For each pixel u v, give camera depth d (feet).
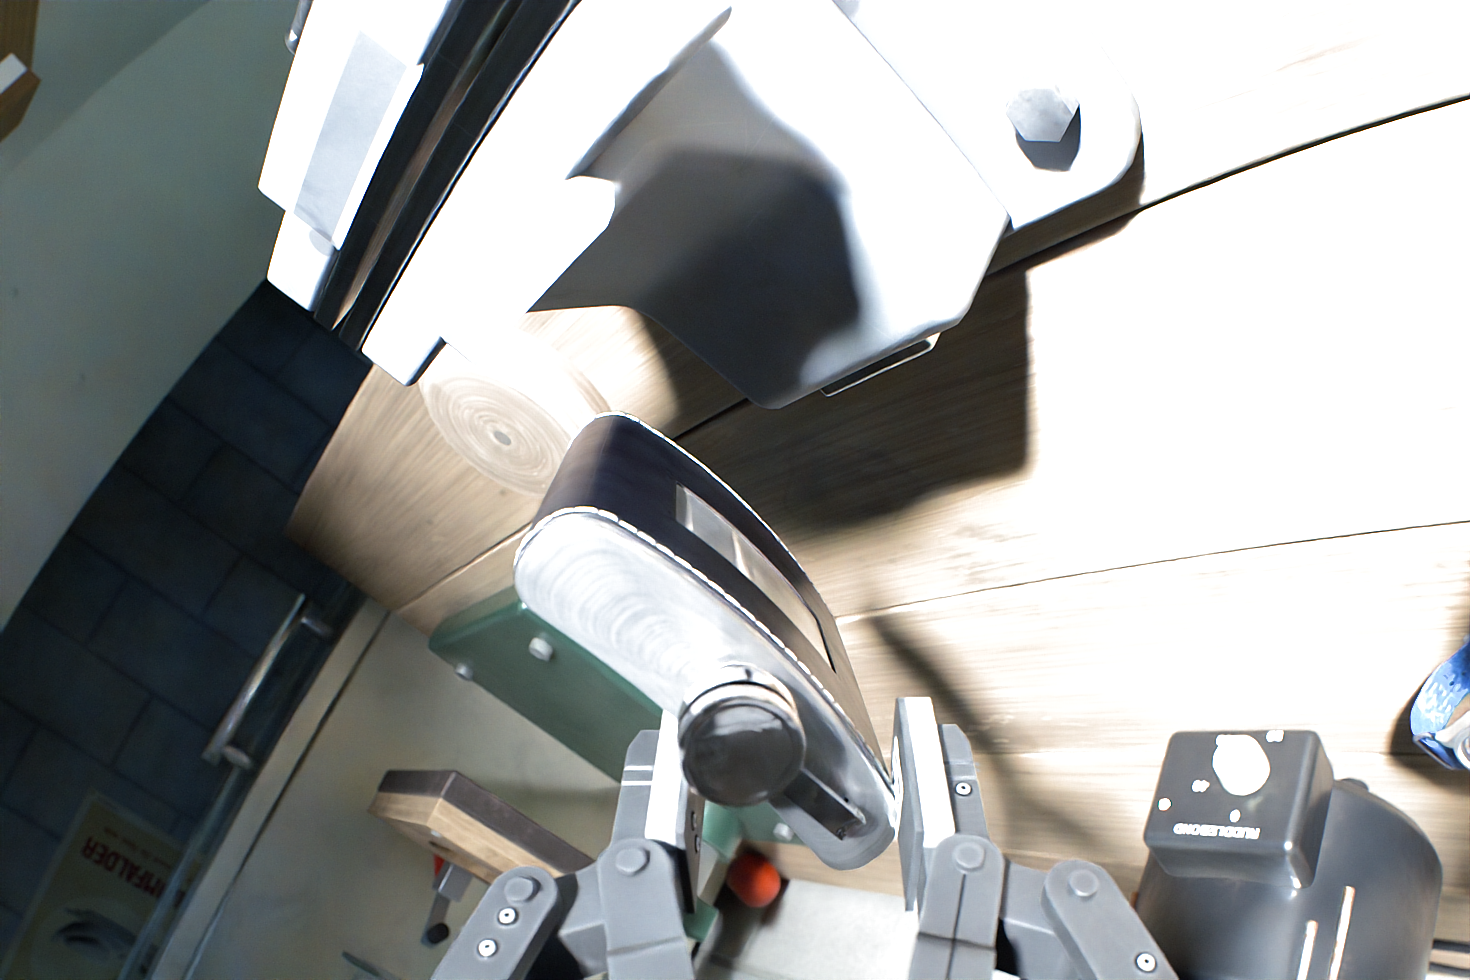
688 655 0.502
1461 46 0.351
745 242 0.632
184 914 2.572
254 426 6.341
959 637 1.457
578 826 3.346
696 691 0.484
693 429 1.297
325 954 2.827
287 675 4.195
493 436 1.413
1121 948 0.407
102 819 5.867
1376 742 1.098
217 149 2.285
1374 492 0.765
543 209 0.482
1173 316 0.734
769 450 1.251
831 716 0.526
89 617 5.744
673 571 0.474
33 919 5.578
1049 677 1.425
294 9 2.186
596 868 0.500
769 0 0.519
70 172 1.847
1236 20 0.449
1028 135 0.583
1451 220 0.478
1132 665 1.276
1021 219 0.684
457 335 0.640
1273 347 0.698
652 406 1.276
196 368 6.030
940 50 0.567
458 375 1.286
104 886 5.885
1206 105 0.528
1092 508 1.035
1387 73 0.411
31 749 5.548
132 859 6.004
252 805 2.688
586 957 0.491
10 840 5.477
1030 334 0.848
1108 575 1.131
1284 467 0.813
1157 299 0.727
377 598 2.760
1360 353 0.643
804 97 0.539
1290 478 0.820
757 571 0.608
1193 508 0.942
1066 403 0.909
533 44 0.368
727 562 0.552
